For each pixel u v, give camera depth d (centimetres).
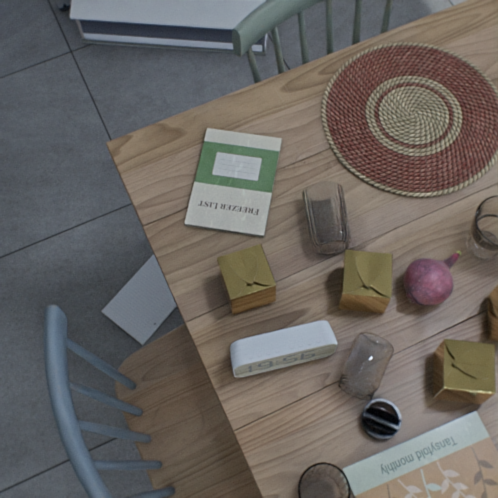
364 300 101.7
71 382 105.2
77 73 219.3
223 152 117.3
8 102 215.2
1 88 217.4
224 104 122.5
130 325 183.8
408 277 102.9
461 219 112.3
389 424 97.5
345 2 229.1
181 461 126.7
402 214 112.9
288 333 98.0
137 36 220.3
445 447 97.2
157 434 128.8
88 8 212.9
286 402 100.8
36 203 200.4
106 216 198.3
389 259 102.1
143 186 116.0
